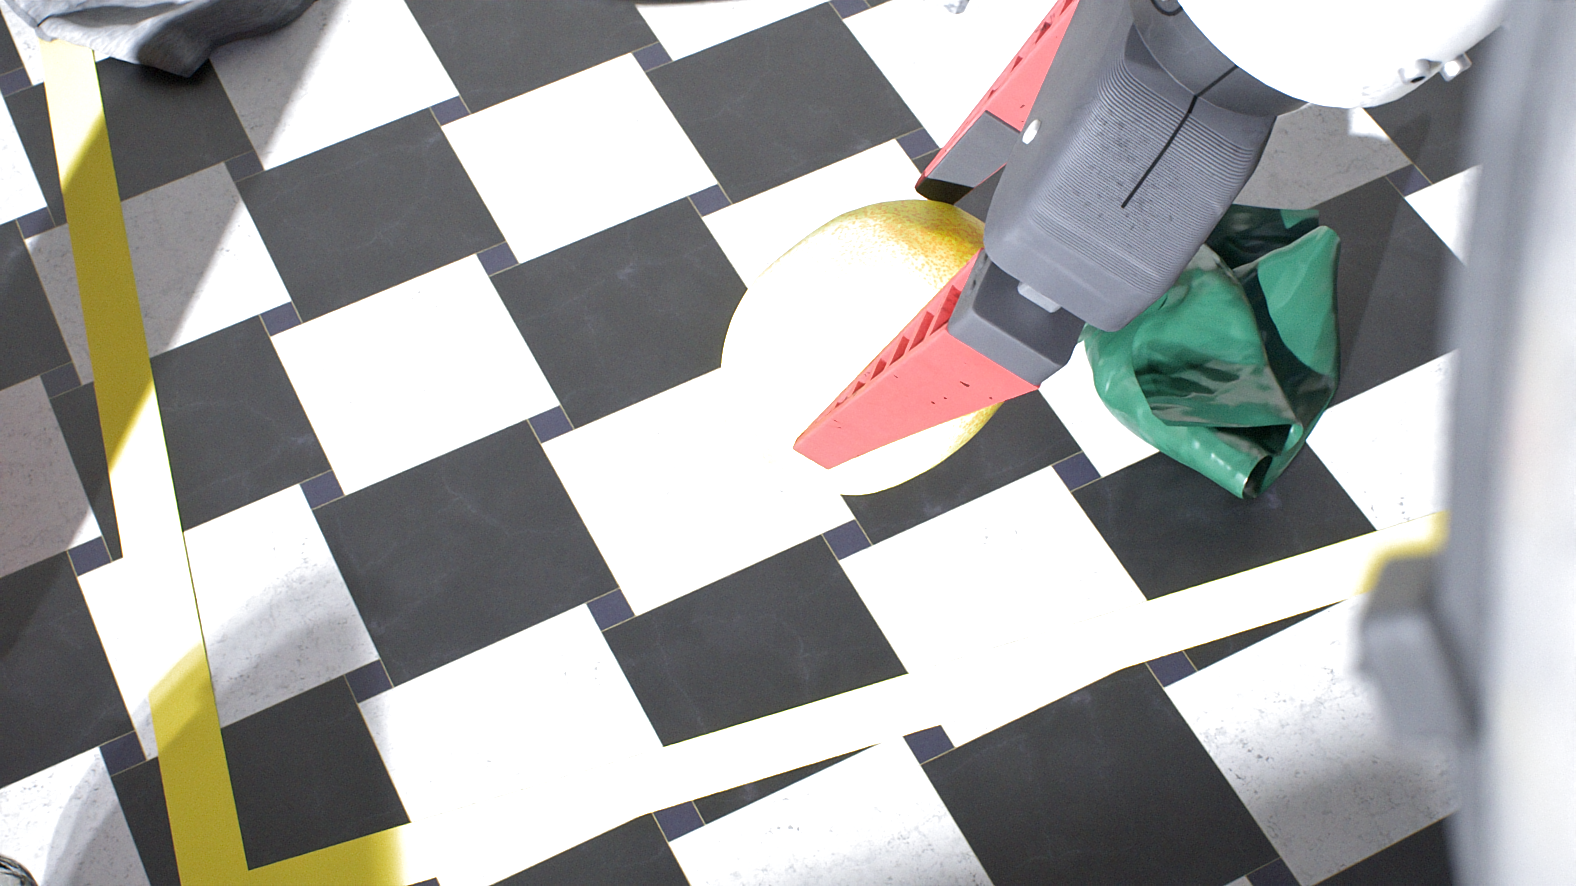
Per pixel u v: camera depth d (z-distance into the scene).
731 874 0.837
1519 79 0.081
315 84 1.084
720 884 0.835
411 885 0.841
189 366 0.989
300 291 1.010
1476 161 0.083
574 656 0.894
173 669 0.900
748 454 0.646
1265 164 1.021
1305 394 0.938
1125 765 0.854
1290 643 0.880
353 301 1.005
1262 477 0.922
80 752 0.881
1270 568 0.899
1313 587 0.893
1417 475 0.921
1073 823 0.841
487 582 0.916
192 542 0.936
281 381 0.981
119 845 0.857
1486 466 0.090
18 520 0.947
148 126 1.074
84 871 0.852
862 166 1.034
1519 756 0.069
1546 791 0.065
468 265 1.013
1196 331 0.922
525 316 0.995
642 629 0.900
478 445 0.956
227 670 0.899
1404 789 0.841
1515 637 0.071
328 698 0.889
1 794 0.872
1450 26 0.434
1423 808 0.836
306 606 0.915
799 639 0.893
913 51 1.074
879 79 1.065
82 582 0.927
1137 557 0.906
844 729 0.869
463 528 0.932
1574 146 0.069
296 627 0.909
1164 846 0.834
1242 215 0.970
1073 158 0.482
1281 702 0.865
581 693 0.885
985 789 0.851
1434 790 0.840
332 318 1.000
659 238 1.016
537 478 0.944
